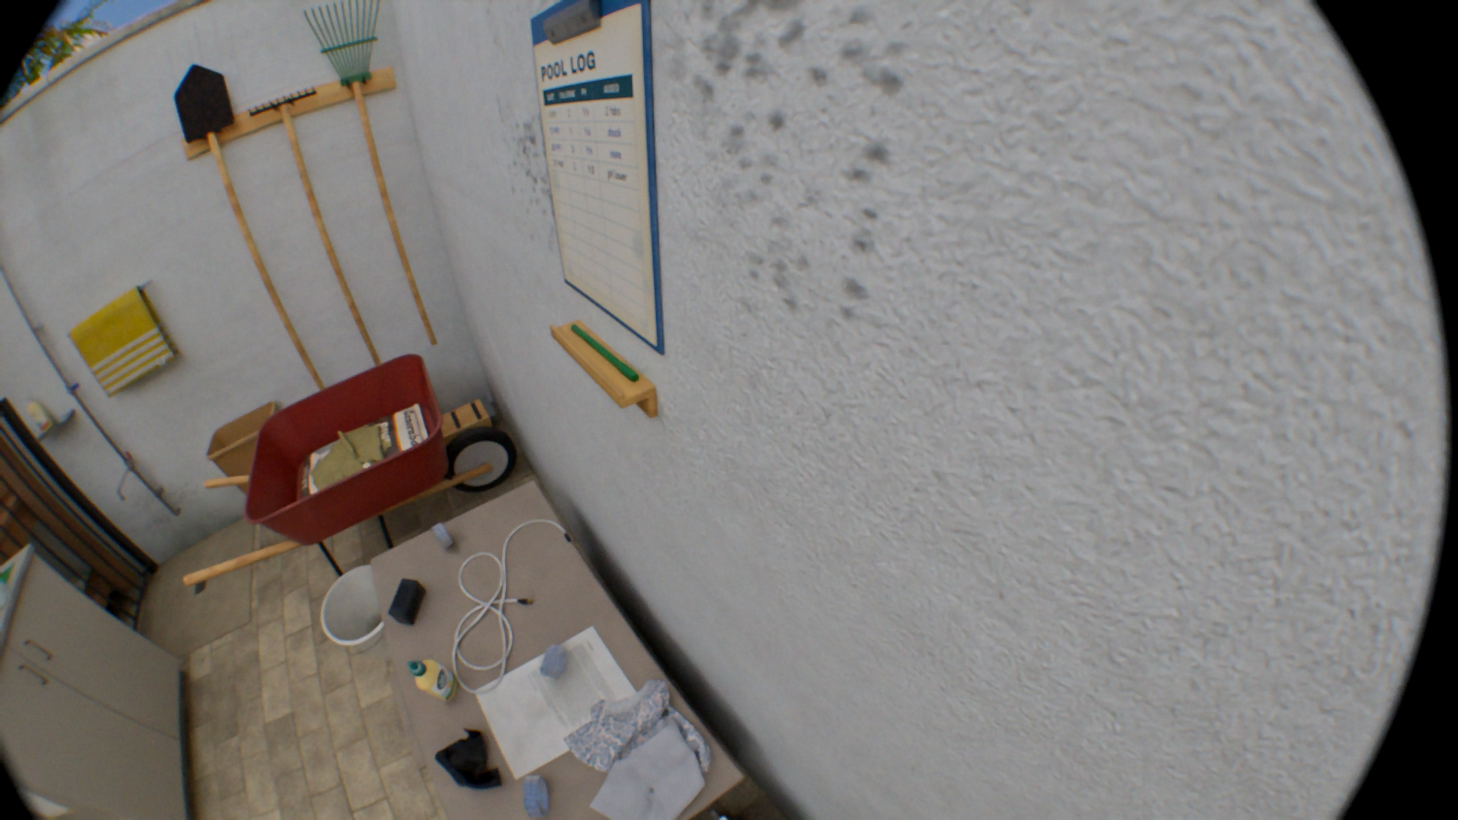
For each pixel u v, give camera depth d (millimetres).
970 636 221
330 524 1178
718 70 199
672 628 914
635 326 415
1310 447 57
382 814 871
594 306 494
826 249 206
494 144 570
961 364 171
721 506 437
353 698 1138
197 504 1458
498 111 500
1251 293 65
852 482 263
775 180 210
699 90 218
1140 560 123
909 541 240
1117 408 118
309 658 1216
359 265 1540
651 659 843
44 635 393
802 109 175
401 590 873
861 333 212
